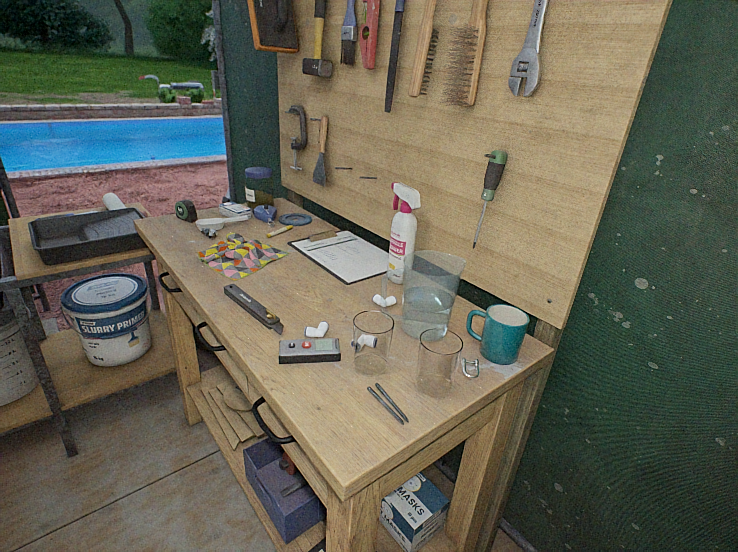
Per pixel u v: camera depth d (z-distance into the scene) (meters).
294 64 1.402
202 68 22.947
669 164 0.765
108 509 1.420
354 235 1.380
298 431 0.664
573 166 0.769
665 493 0.915
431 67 0.951
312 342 0.823
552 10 0.733
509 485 1.152
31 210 3.768
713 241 0.744
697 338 0.800
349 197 1.340
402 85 1.048
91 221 1.556
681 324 0.815
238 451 1.411
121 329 1.632
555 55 0.747
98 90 12.547
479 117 0.899
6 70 15.973
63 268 1.314
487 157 0.907
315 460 0.638
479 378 0.796
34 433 1.672
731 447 0.798
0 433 1.406
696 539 0.887
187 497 1.475
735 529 0.825
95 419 1.752
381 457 0.625
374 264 1.196
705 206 0.741
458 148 0.961
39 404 1.498
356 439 0.651
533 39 0.757
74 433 1.683
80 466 1.556
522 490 1.241
